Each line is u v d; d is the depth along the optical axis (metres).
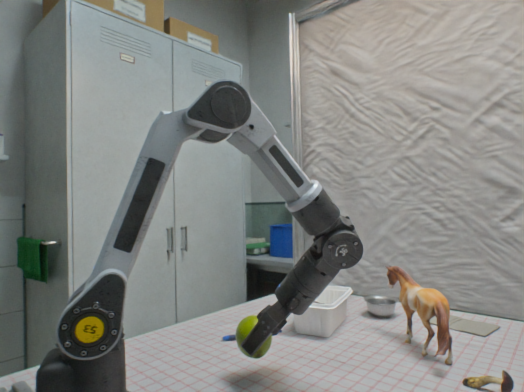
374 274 1.105
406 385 0.560
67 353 0.347
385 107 1.086
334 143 1.202
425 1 1.000
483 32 0.907
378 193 1.098
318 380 0.584
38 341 1.439
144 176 0.398
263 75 2.579
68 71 1.234
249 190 2.651
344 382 0.575
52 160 1.322
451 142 0.960
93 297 0.357
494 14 0.894
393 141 1.071
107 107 1.336
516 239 0.862
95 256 1.289
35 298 1.462
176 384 0.580
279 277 2.484
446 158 0.970
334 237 0.490
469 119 0.928
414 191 1.030
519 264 0.857
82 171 1.262
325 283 0.522
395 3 1.063
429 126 0.998
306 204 0.478
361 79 1.131
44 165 1.382
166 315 1.505
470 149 0.927
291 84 1.271
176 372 0.623
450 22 0.958
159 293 1.483
